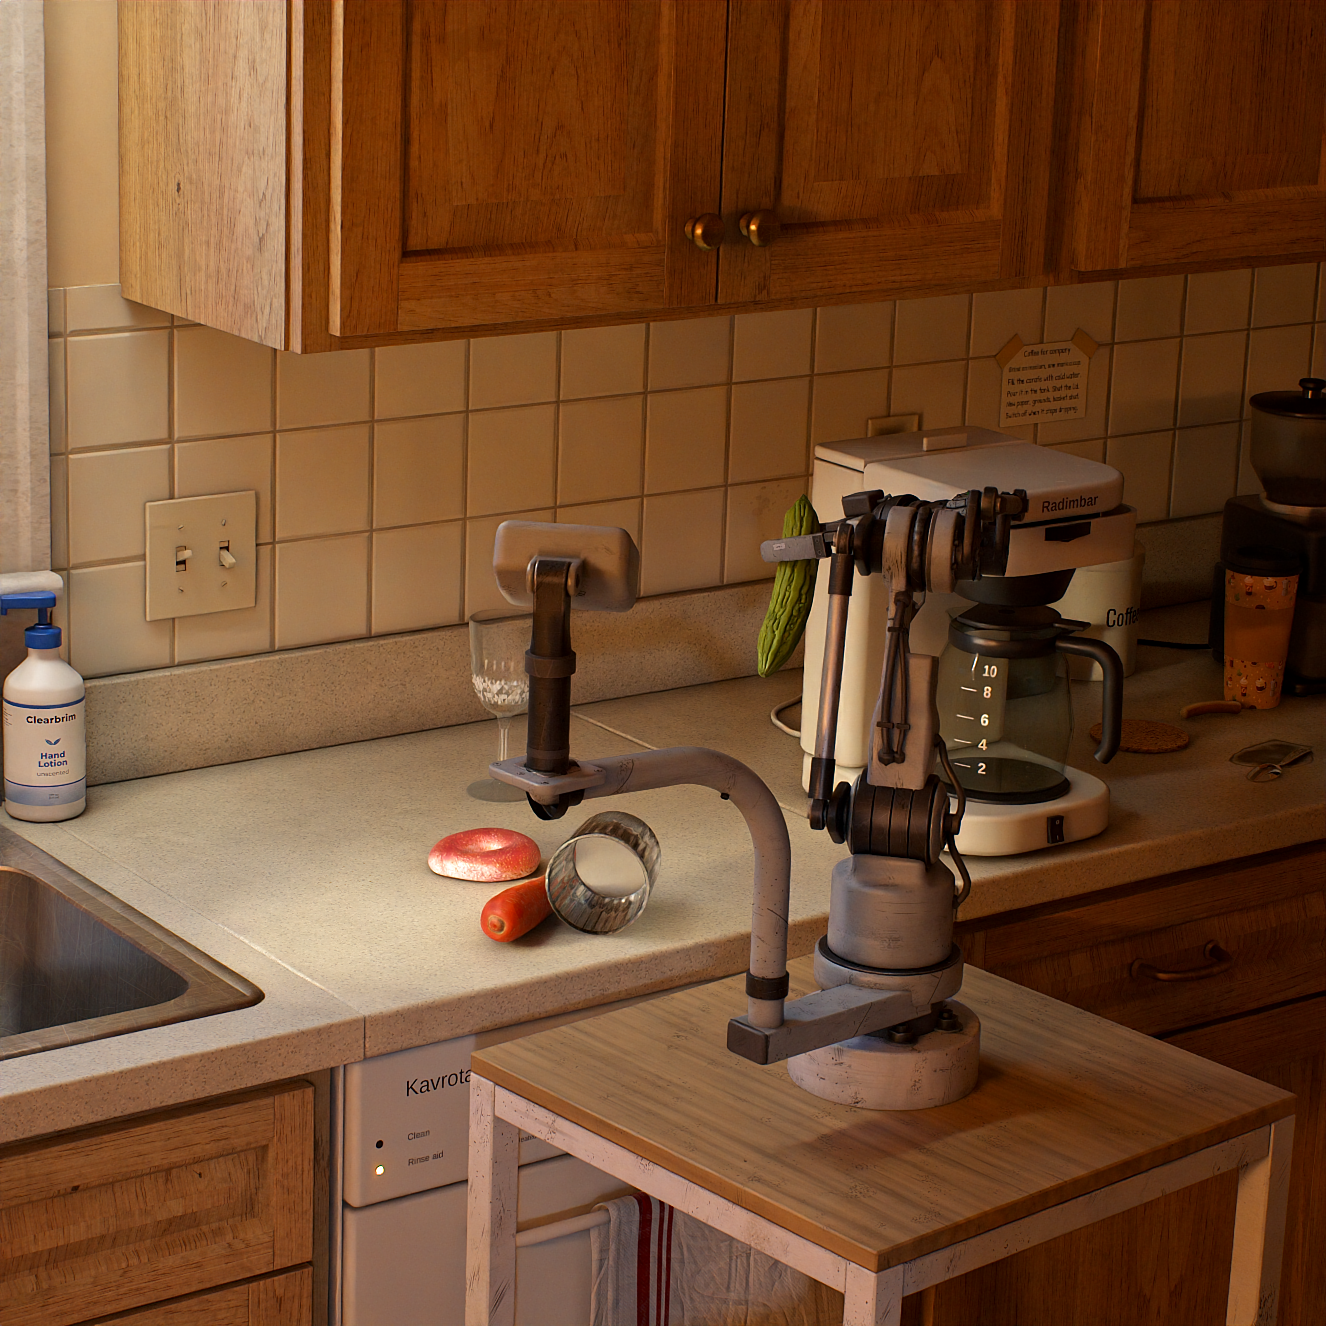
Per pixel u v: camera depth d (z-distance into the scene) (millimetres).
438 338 2901
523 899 2785
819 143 3071
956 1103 2512
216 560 3183
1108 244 3310
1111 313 3796
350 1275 2723
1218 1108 2520
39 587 3037
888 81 3101
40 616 3026
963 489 2958
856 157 3100
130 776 3174
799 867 3002
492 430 3339
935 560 2478
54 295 3026
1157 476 3901
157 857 2968
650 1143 2426
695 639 3537
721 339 3480
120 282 3063
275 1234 2664
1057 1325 3236
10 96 2945
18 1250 2529
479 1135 2582
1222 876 3220
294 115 2781
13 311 2995
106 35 3002
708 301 3038
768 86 3020
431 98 2822
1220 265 3434
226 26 2844
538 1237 2769
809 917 2881
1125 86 3273
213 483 3168
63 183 3011
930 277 3185
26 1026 2934
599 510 3440
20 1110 2464
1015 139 3206
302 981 2692
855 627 3102
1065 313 3755
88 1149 2543
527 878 2948
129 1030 2576
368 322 2833
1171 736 3412
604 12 2899
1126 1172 2428
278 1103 2635
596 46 2903
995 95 3189
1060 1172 2398
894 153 3125
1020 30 3178
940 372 3667
